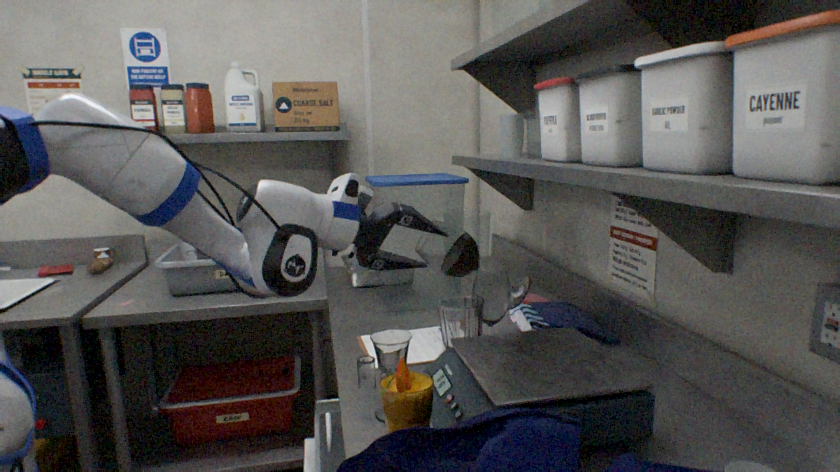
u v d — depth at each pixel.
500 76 1.919
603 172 0.963
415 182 1.546
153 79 2.288
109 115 0.673
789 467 0.842
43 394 1.670
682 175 0.828
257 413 2.036
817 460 0.848
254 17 2.326
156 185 0.691
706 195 0.714
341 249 0.884
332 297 1.814
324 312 2.624
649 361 1.246
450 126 2.583
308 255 0.805
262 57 2.361
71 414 1.699
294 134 2.159
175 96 2.153
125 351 2.469
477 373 0.954
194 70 2.316
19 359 1.703
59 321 1.613
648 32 1.285
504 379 0.928
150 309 1.727
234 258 0.868
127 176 0.673
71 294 1.848
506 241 2.192
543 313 1.416
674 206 1.031
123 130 0.675
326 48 2.407
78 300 1.775
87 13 2.199
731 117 0.803
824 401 0.845
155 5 2.242
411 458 0.829
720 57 0.775
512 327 1.490
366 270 2.081
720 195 0.689
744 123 0.721
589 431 0.883
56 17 2.180
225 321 2.535
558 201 1.811
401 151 2.558
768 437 0.926
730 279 1.074
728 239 1.069
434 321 1.554
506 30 1.384
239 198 2.448
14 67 2.182
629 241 1.410
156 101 2.178
